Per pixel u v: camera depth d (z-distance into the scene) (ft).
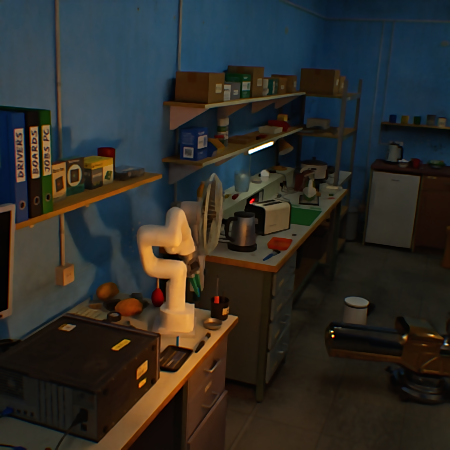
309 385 11.921
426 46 20.847
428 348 11.408
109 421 5.751
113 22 8.583
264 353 10.918
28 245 7.478
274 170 16.640
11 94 6.805
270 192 15.489
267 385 11.854
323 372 12.454
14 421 5.864
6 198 5.606
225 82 11.827
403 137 21.836
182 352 7.364
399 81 21.434
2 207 4.614
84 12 7.894
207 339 7.708
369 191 21.047
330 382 12.073
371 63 21.633
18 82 6.887
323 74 16.969
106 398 5.628
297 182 16.448
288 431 10.393
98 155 8.392
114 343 6.347
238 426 10.464
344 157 22.781
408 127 21.692
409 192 20.482
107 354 6.106
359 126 22.309
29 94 7.095
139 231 7.336
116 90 8.920
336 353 11.446
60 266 8.147
